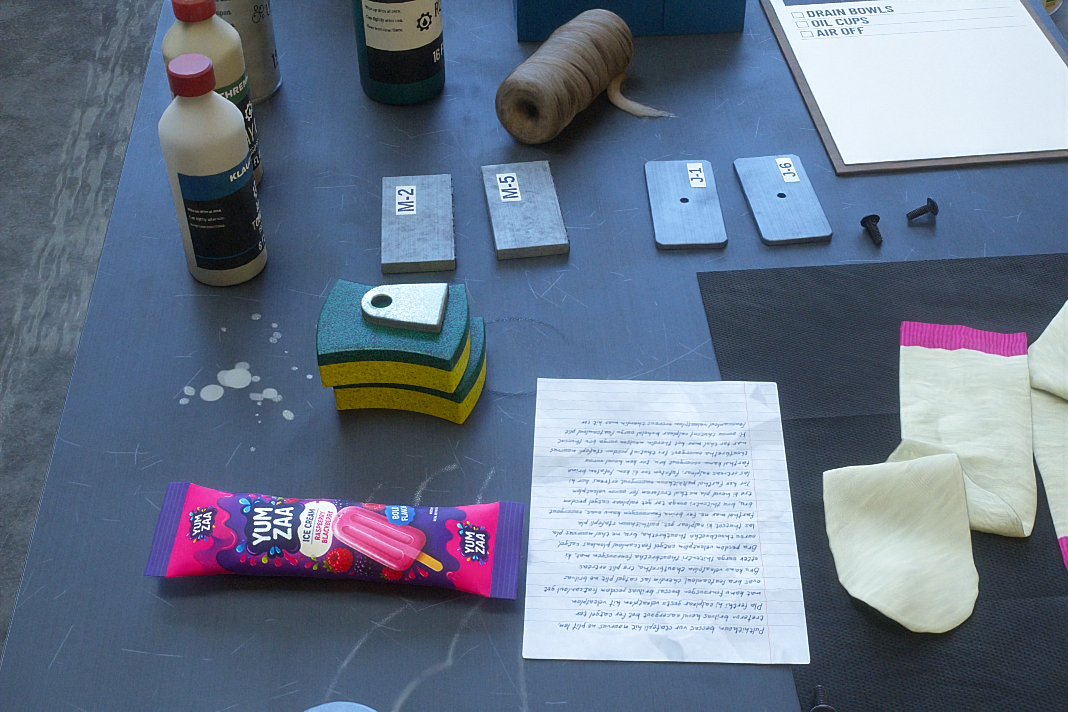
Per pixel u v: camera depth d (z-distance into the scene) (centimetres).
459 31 122.0
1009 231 101.1
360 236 101.2
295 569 77.0
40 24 302.5
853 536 80.2
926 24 121.5
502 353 92.1
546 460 85.0
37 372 223.4
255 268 97.4
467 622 76.5
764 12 123.8
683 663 74.5
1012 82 114.7
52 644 75.6
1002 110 111.7
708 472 84.2
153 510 82.5
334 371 85.3
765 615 76.5
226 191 92.2
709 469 84.4
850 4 124.1
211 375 90.8
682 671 74.1
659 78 116.3
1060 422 86.7
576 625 76.2
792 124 111.3
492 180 104.5
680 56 118.8
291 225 102.2
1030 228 101.4
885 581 76.3
